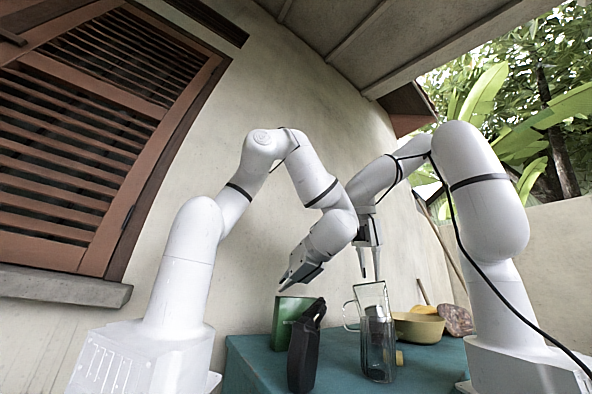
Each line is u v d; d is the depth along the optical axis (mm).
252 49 943
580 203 1066
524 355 166
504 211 187
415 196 1614
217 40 793
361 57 1486
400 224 1288
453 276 1705
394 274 1010
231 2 1016
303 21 1311
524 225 175
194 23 740
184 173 507
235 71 789
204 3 842
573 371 125
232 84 747
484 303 223
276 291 553
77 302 246
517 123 2788
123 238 370
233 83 753
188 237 228
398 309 924
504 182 199
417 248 1367
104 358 133
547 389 134
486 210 201
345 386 227
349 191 436
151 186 443
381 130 1823
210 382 199
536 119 1778
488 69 2013
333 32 1337
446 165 265
